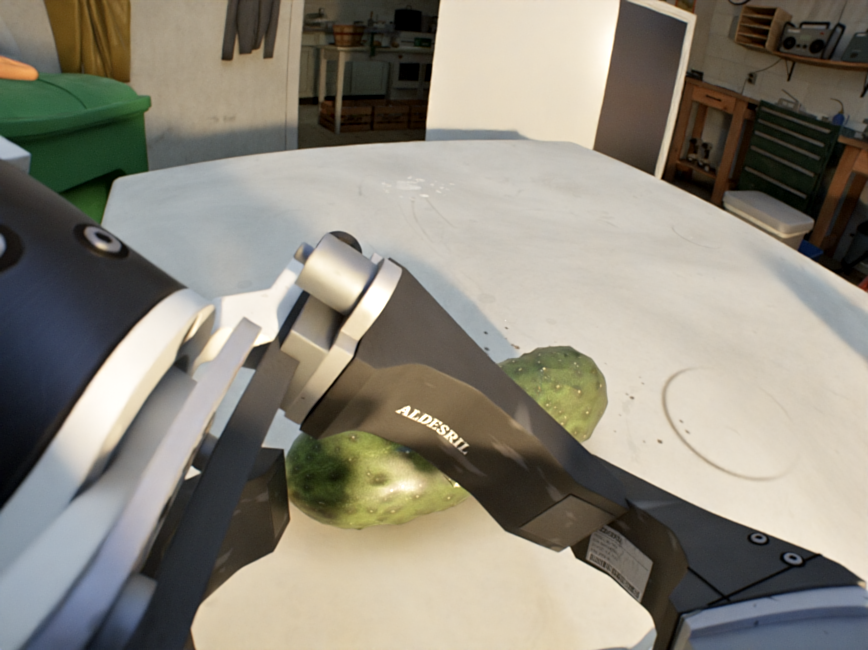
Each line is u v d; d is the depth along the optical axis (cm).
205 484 5.9
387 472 15.1
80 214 5.0
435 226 41.8
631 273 38.7
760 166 300.1
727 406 25.4
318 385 9.3
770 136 285.3
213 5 167.5
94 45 144.8
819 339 33.7
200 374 22.8
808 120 259.1
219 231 36.9
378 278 8.9
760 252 49.4
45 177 70.6
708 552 8.4
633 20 134.0
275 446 19.8
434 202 46.9
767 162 294.1
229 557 10.6
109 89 82.4
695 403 25.4
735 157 358.7
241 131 208.8
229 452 6.6
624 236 45.8
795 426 24.2
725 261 44.7
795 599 6.6
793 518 18.4
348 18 511.1
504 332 29.3
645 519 10.4
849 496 19.6
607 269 38.7
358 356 8.8
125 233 35.3
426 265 35.4
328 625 13.5
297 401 9.5
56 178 72.8
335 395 9.3
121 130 85.2
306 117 436.6
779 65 298.1
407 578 15.5
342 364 9.0
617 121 154.7
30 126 64.6
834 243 294.1
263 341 8.8
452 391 10.6
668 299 35.7
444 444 11.4
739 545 8.4
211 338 8.0
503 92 110.3
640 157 167.2
